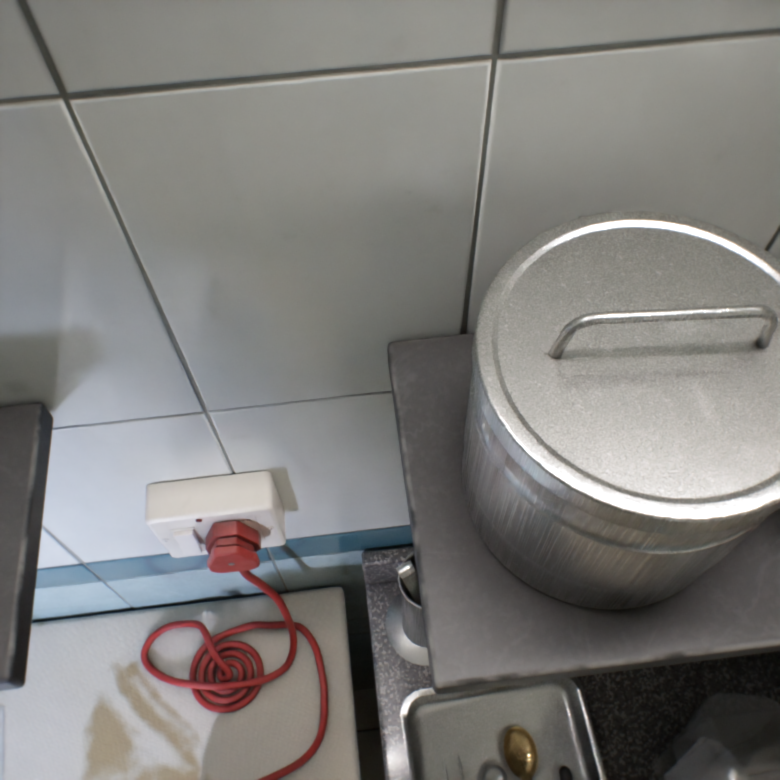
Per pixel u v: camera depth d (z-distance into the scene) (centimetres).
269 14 34.4
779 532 49.1
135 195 42.4
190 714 97.1
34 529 54.3
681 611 46.8
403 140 41.3
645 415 36.1
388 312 54.3
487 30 36.3
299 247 47.5
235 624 102.5
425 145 41.8
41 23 33.5
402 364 55.7
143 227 44.6
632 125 42.3
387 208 45.5
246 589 103.3
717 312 35.2
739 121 43.0
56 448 65.2
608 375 37.1
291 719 96.7
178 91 37.2
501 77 38.6
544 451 35.1
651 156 44.5
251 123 39.3
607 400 36.5
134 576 94.0
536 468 35.2
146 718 97.0
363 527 88.9
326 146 41.1
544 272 40.3
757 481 34.4
